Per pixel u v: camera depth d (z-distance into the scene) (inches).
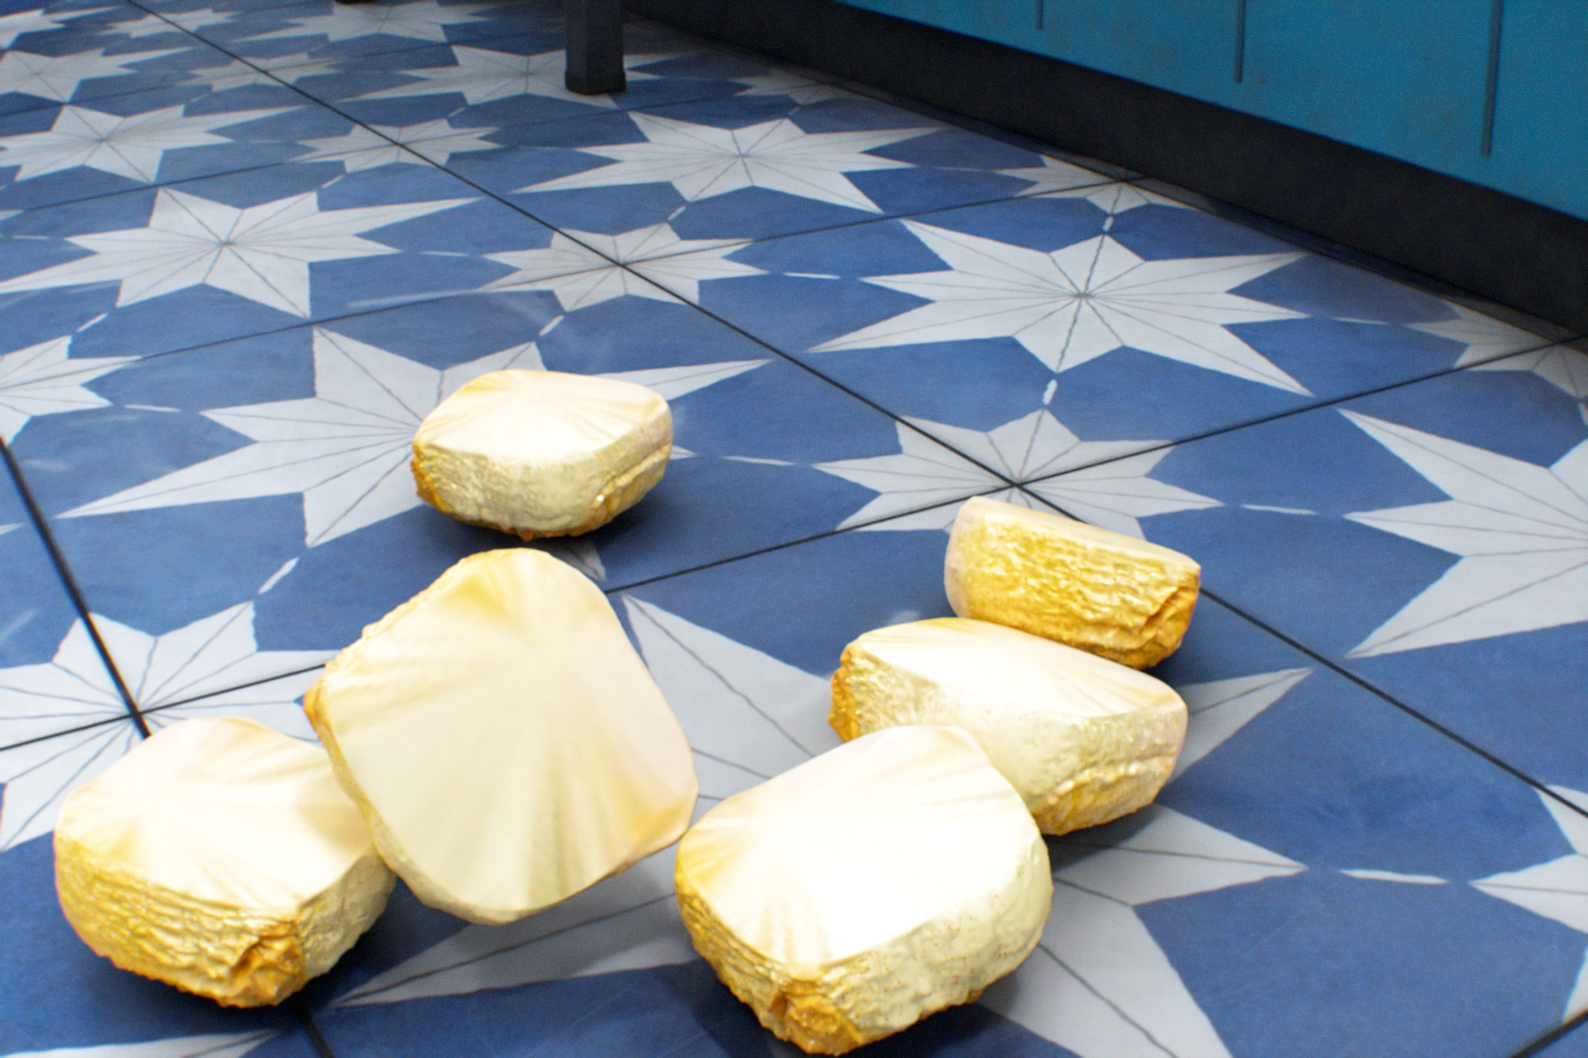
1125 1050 15.16
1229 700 20.35
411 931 16.67
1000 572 19.29
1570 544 23.85
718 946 15.05
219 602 22.53
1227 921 16.74
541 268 34.68
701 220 37.48
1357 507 24.94
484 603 15.45
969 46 45.15
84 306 33.30
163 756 16.29
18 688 20.55
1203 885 17.26
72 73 54.74
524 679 15.49
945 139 43.75
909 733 16.48
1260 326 31.67
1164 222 37.46
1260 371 29.67
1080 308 32.45
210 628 21.92
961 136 44.04
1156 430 27.40
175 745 16.50
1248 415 27.95
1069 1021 15.53
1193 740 19.61
